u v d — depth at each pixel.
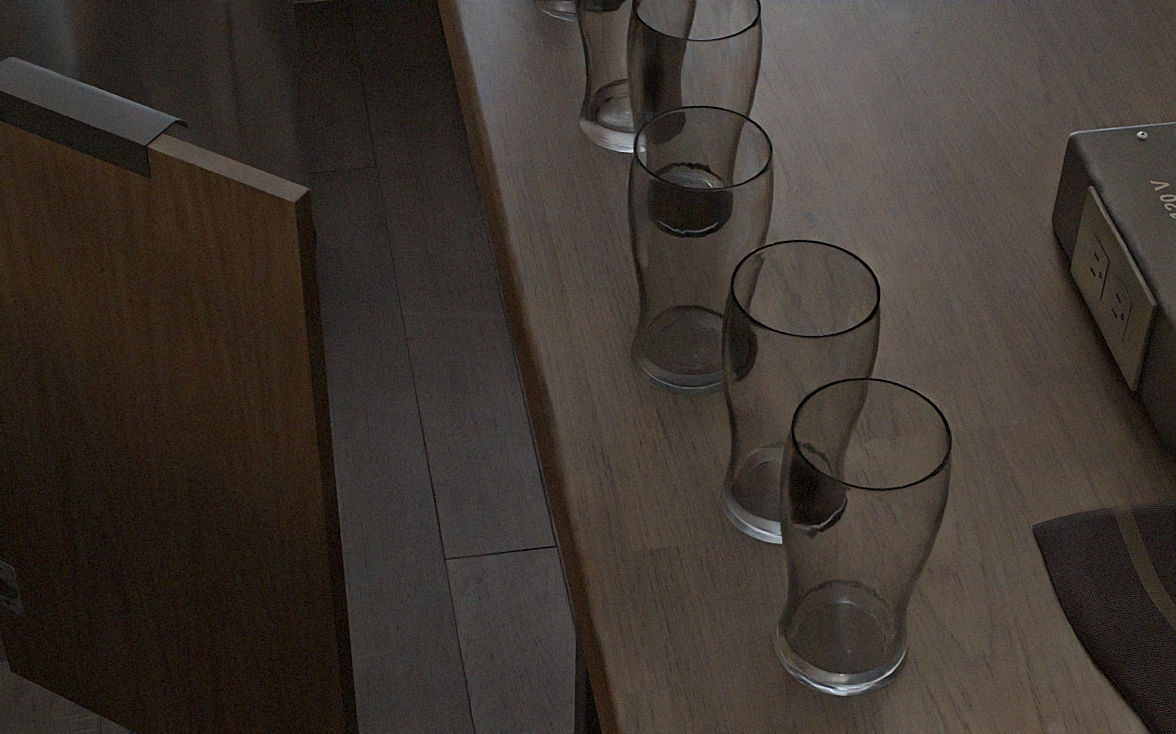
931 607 1.215
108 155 1.560
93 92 1.577
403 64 3.145
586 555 1.238
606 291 1.401
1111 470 1.295
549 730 2.292
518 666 2.353
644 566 1.233
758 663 1.184
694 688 1.170
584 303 1.392
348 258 2.833
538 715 2.306
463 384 2.667
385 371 2.681
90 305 1.688
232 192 1.520
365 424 2.614
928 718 1.159
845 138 1.523
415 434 2.604
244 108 2.449
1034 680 1.179
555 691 2.329
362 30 3.204
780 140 1.520
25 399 1.818
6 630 2.088
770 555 1.240
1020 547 1.249
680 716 1.157
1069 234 1.422
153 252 1.607
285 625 1.834
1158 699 1.167
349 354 2.702
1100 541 1.249
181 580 1.872
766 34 1.612
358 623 2.391
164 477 1.786
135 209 1.586
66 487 1.872
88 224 1.625
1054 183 1.491
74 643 2.036
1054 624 1.208
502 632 2.386
